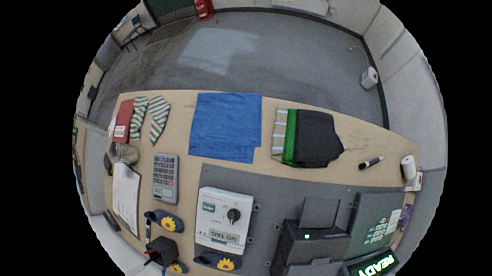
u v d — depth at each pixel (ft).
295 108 1.203
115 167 1.134
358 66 4.130
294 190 1.124
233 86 3.905
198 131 1.197
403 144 1.192
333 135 1.161
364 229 0.938
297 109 1.134
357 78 4.020
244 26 4.416
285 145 1.138
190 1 3.537
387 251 0.742
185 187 1.135
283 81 3.930
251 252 1.031
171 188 1.076
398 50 2.062
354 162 1.166
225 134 1.193
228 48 4.179
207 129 1.200
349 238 0.671
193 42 4.309
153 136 1.176
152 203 1.099
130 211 1.051
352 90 3.924
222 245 0.890
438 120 0.910
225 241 0.899
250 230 1.069
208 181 1.136
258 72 3.983
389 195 0.983
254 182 1.136
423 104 1.596
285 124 1.192
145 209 1.083
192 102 1.261
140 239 1.003
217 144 1.180
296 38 4.282
